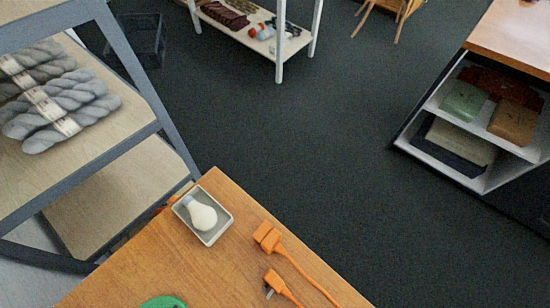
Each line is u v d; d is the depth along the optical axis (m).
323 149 1.795
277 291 0.493
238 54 2.386
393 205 1.573
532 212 1.381
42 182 0.644
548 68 0.969
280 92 2.115
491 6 1.223
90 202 1.002
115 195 1.020
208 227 0.550
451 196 1.624
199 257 0.555
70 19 0.477
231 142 1.804
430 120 1.714
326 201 1.571
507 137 1.274
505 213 1.568
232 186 0.651
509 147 1.268
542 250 1.456
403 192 1.626
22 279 0.649
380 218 1.523
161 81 2.137
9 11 0.440
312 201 1.568
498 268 1.395
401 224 1.508
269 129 1.884
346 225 1.491
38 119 0.658
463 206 1.589
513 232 1.509
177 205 0.600
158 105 0.736
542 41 1.070
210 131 1.854
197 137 1.819
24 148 0.658
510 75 1.568
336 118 1.968
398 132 1.623
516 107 1.348
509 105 1.355
